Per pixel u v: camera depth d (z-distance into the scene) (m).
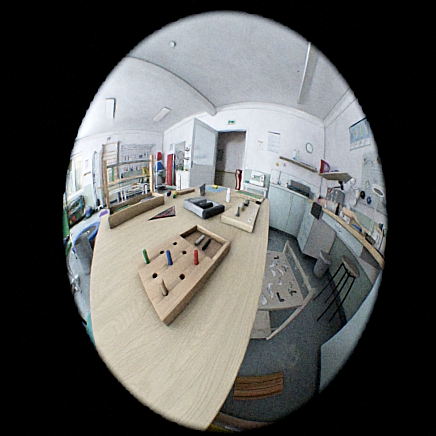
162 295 0.091
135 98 0.798
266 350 0.414
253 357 0.386
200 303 0.116
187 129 3.158
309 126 1.320
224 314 0.108
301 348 0.320
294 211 1.754
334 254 0.856
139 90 0.662
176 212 0.360
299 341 0.382
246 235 0.290
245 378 0.253
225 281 0.155
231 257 0.206
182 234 0.215
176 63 0.536
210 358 0.059
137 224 0.238
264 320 0.618
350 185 0.423
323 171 1.260
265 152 2.212
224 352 0.067
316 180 1.664
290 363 0.259
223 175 4.594
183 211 0.377
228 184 4.596
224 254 0.200
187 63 0.623
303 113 1.240
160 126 3.034
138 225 0.235
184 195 0.598
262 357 0.374
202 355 0.061
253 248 0.241
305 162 1.721
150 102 1.302
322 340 0.254
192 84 1.237
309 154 1.590
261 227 0.350
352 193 0.483
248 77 1.003
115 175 2.125
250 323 0.098
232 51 0.463
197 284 0.124
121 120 1.123
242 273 0.173
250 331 0.089
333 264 0.824
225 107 2.233
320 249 1.130
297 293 0.352
